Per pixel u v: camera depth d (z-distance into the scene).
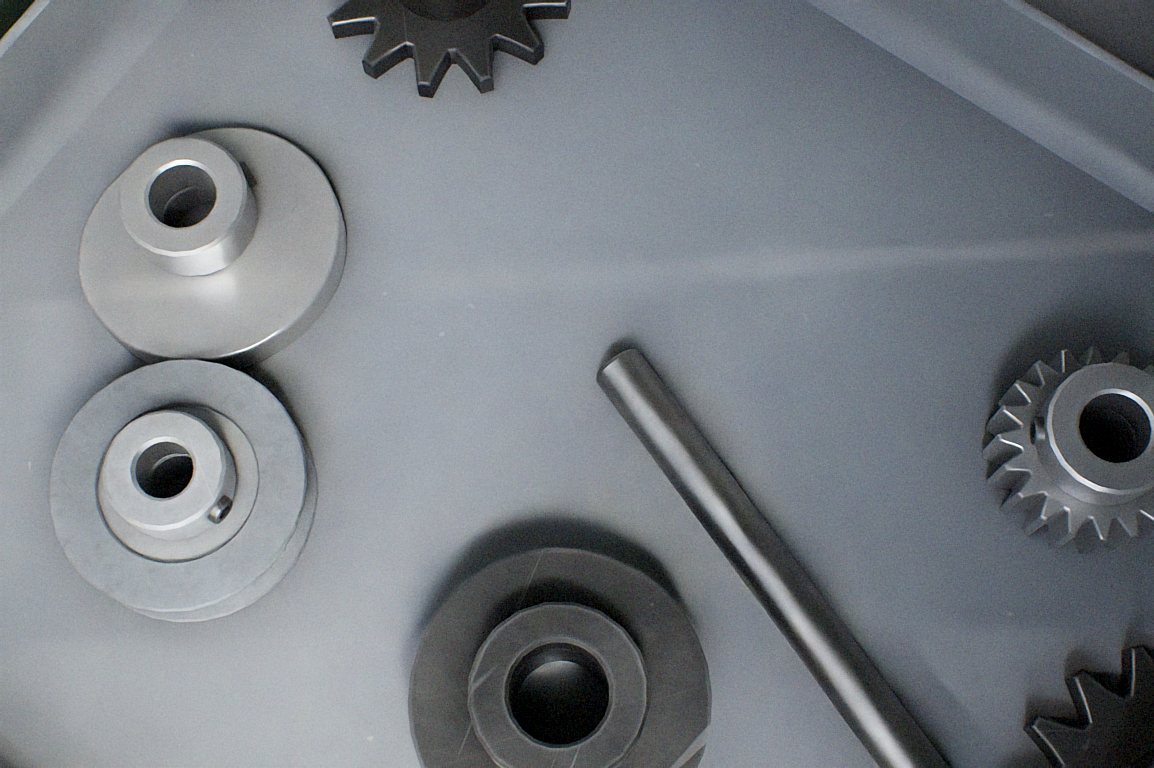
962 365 0.382
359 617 0.365
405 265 0.389
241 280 0.377
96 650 0.363
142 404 0.363
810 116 0.400
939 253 0.390
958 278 0.388
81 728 0.359
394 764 0.356
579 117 0.400
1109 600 0.366
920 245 0.390
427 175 0.395
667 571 0.368
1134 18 0.412
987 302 0.386
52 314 0.386
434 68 0.395
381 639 0.364
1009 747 0.357
